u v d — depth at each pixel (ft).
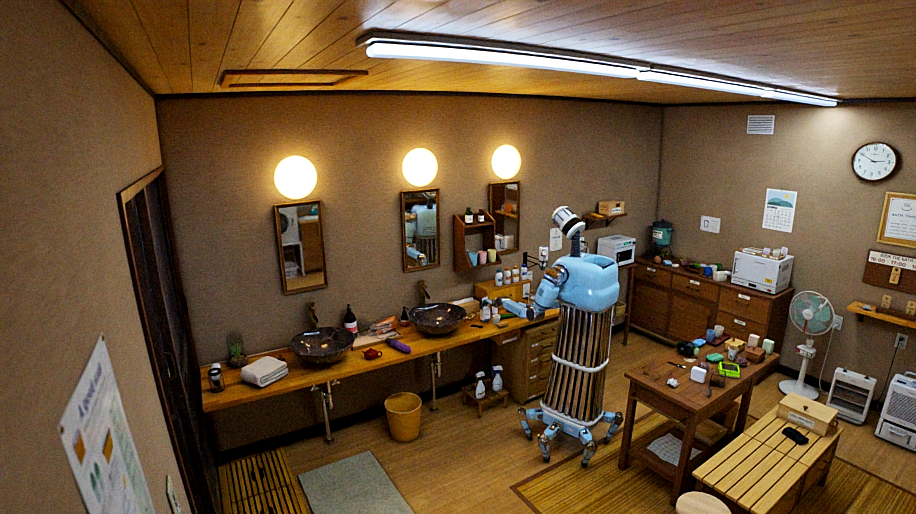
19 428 1.199
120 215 3.312
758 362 8.648
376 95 9.765
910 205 9.237
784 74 6.401
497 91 10.850
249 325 9.350
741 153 12.701
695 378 8.196
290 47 4.499
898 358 9.793
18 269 1.384
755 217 12.614
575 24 3.817
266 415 9.918
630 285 14.330
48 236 1.713
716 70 6.340
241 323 9.253
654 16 3.436
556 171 12.858
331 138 9.467
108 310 2.532
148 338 3.588
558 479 9.028
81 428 1.704
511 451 9.984
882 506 7.488
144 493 2.458
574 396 9.389
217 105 8.183
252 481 9.013
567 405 9.562
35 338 1.433
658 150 15.124
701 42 4.372
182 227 8.301
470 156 11.306
